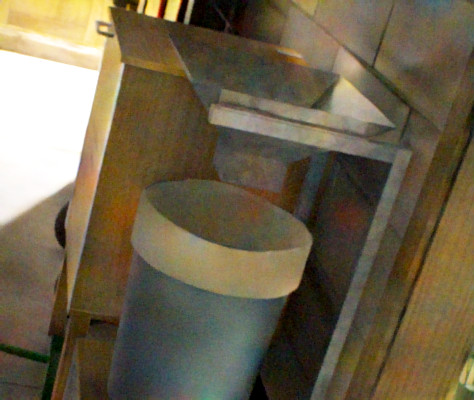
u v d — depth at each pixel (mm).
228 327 1707
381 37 1931
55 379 2416
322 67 2260
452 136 1518
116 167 1956
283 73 1827
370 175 1860
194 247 1639
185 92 1906
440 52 1655
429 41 1706
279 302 1750
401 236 1679
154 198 1831
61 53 5357
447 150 1526
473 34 1548
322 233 2061
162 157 1958
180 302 1693
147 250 1702
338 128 1542
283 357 2170
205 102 1534
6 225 3200
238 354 1747
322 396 1728
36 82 4899
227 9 3391
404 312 1610
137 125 1924
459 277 1590
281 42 2639
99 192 1974
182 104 1916
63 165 3874
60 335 2611
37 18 5289
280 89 1815
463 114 1495
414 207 1607
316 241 2100
